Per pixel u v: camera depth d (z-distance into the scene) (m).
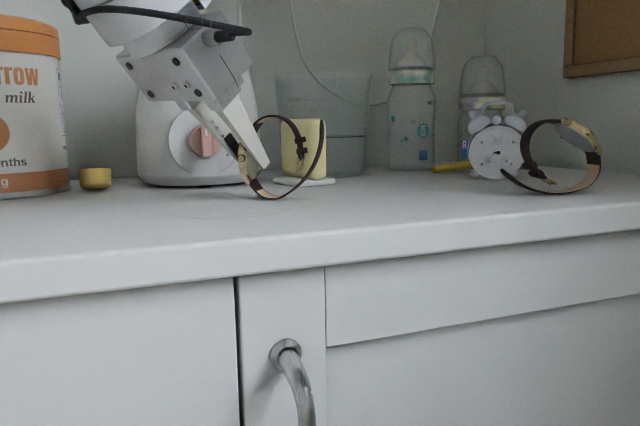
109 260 0.294
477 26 0.898
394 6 0.841
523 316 0.428
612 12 0.667
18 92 0.512
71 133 0.706
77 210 0.440
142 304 0.316
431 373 0.404
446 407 0.414
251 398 0.348
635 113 0.663
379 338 0.385
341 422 0.383
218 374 0.338
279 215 0.398
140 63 0.414
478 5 0.893
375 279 0.368
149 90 0.439
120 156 0.731
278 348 0.345
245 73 0.601
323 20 0.804
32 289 0.283
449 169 0.687
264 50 0.780
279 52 0.788
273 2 0.775
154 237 0.328
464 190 0.518
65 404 0.308
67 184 0.576
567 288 0.430
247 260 0.322
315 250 0.336
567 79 0.755
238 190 0.552
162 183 0.580
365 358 0.383
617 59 0.665
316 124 0.561
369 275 0.366
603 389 0.471
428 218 0.374
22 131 0.518
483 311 0.404
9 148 0.512
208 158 0.569
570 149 0.759
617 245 0.443
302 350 0.356
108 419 0.318
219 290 0.331
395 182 0.597
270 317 0.345
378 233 0.350
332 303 0.359
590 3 0.695
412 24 0.856
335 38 0.815
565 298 0.431
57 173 0.555
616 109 0.687
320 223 0.363
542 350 0.440
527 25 0.816
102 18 0.366
